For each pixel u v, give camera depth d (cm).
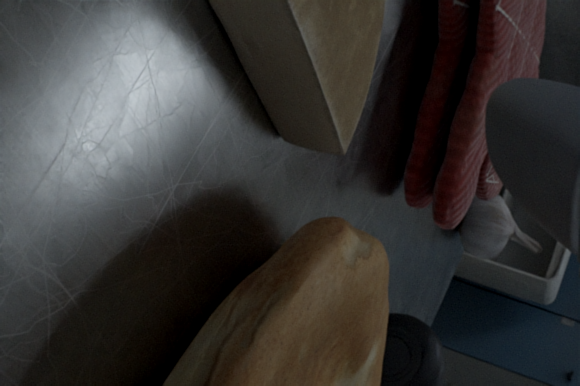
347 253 26.2
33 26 15.3
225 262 26.6
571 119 10.5
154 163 21.0
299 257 24.5
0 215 16.2
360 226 38.7
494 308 300.9
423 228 50.7
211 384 21.3
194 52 21.1
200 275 25.3
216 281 26.5
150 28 19.0
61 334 19.4
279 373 23.1
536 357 284.8
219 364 21.7
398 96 38.1
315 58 21.6
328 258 25.0
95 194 19.1
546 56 60.9
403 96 38.8
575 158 10.1
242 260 27.8
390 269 46.3
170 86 20.6
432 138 39.8
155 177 21.3
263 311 22.7
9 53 15.0
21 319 17.7
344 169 34.3
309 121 25.2
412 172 40.3
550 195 10.8
